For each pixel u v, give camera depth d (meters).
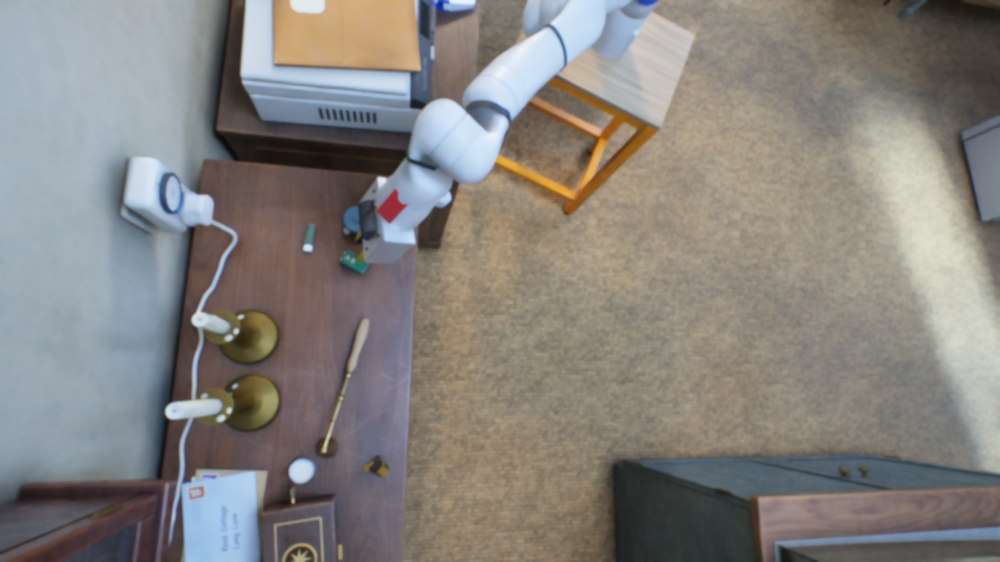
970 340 2.233
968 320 2.251
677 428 1.856
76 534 0.400
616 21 1.153
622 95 1.256
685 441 1.854
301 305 0.890
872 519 1.104
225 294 0.867
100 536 0.434
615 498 1.745
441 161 0.608
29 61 0.506
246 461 0.828
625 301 1.904
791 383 1.995
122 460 0.722
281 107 0.922
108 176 0.652
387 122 0.984
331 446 0.836
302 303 0.891
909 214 2.289
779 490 1.234
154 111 0.762
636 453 1.805
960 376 2.184
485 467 1.683
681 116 2.115
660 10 2.194
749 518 1.096
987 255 2.347
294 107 0.924
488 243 1.828
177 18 0.821
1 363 0.490
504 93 0.632
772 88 2.250
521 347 1.784
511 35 2.008
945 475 1.477
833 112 2.302
